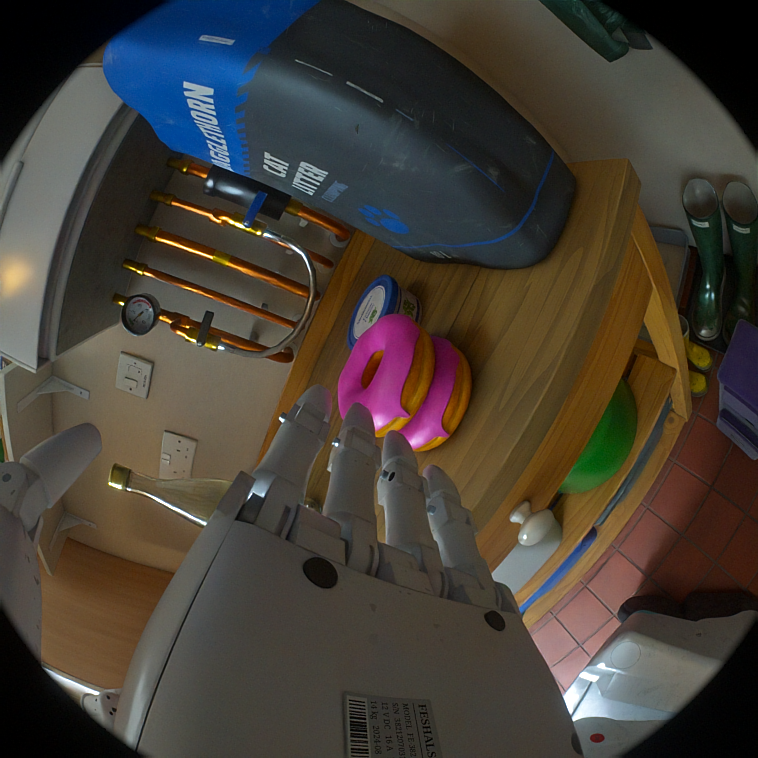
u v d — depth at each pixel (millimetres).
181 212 431
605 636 516
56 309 219
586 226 173
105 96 113
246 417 640
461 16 301
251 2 54
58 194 143
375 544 62
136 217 335
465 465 220
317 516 58
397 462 110
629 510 620
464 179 151
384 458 117
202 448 624
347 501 71
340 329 570
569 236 187
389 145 136
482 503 201
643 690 182
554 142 630
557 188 169
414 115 122
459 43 405
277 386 642
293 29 75
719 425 427
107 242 281
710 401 507
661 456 586
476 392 234
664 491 573
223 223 414
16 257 137
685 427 568
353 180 190
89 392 465
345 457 91
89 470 513
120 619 439
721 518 378
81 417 470
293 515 55
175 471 606
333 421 461
